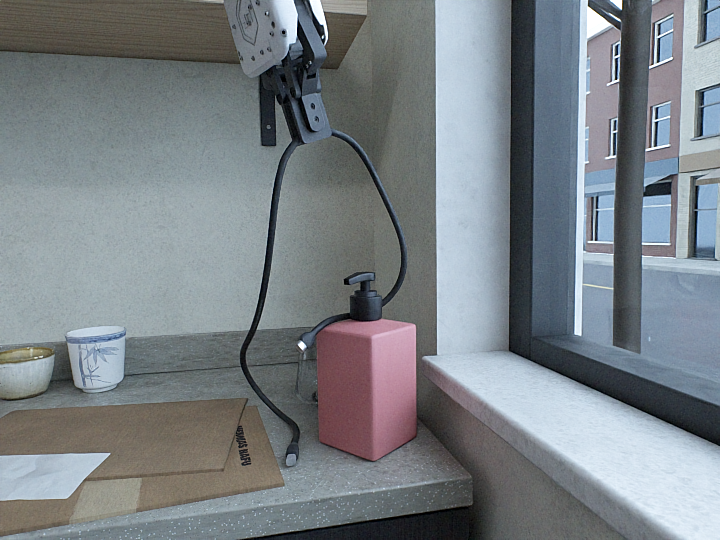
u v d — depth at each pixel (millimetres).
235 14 445
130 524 393
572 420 392
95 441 529
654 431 368
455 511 461
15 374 674
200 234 821
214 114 812
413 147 665
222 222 828
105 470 464
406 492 442
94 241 787
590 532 338
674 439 354
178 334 821
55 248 775
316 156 854
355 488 437
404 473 463
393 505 440
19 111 751
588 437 360
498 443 462
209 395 694
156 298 814
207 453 495
